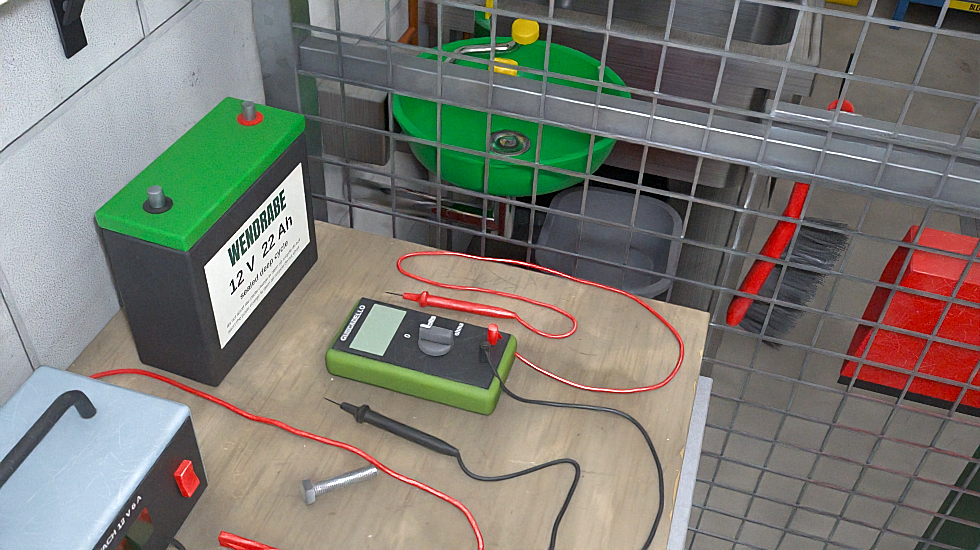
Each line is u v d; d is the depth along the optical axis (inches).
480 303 34.44
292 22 34.51
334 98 45.25
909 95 29.57
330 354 30.71
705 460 74.67
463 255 36.25
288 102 36.82
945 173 30.88
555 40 54.36
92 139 29.87
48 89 27.40
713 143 32.86
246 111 30.69
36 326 29.32
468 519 27.41
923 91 29.24
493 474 28.77
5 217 26.90
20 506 22.61
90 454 23.84
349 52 35.17
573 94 33.71
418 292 34.71
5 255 27.25
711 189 88.83
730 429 41.39
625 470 29.14
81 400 24.08
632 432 30.28
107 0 29.03
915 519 71.50
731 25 29.81
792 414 39.63
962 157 31.95
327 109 45.80
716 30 71.22
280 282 33.08
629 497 28.39
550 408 30.86
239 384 30.96
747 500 72.02
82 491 23.01
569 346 33.02
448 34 56.71
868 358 40.99
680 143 33.24
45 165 28.02
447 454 29.07
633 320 34.17
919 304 37.71
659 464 29.20
